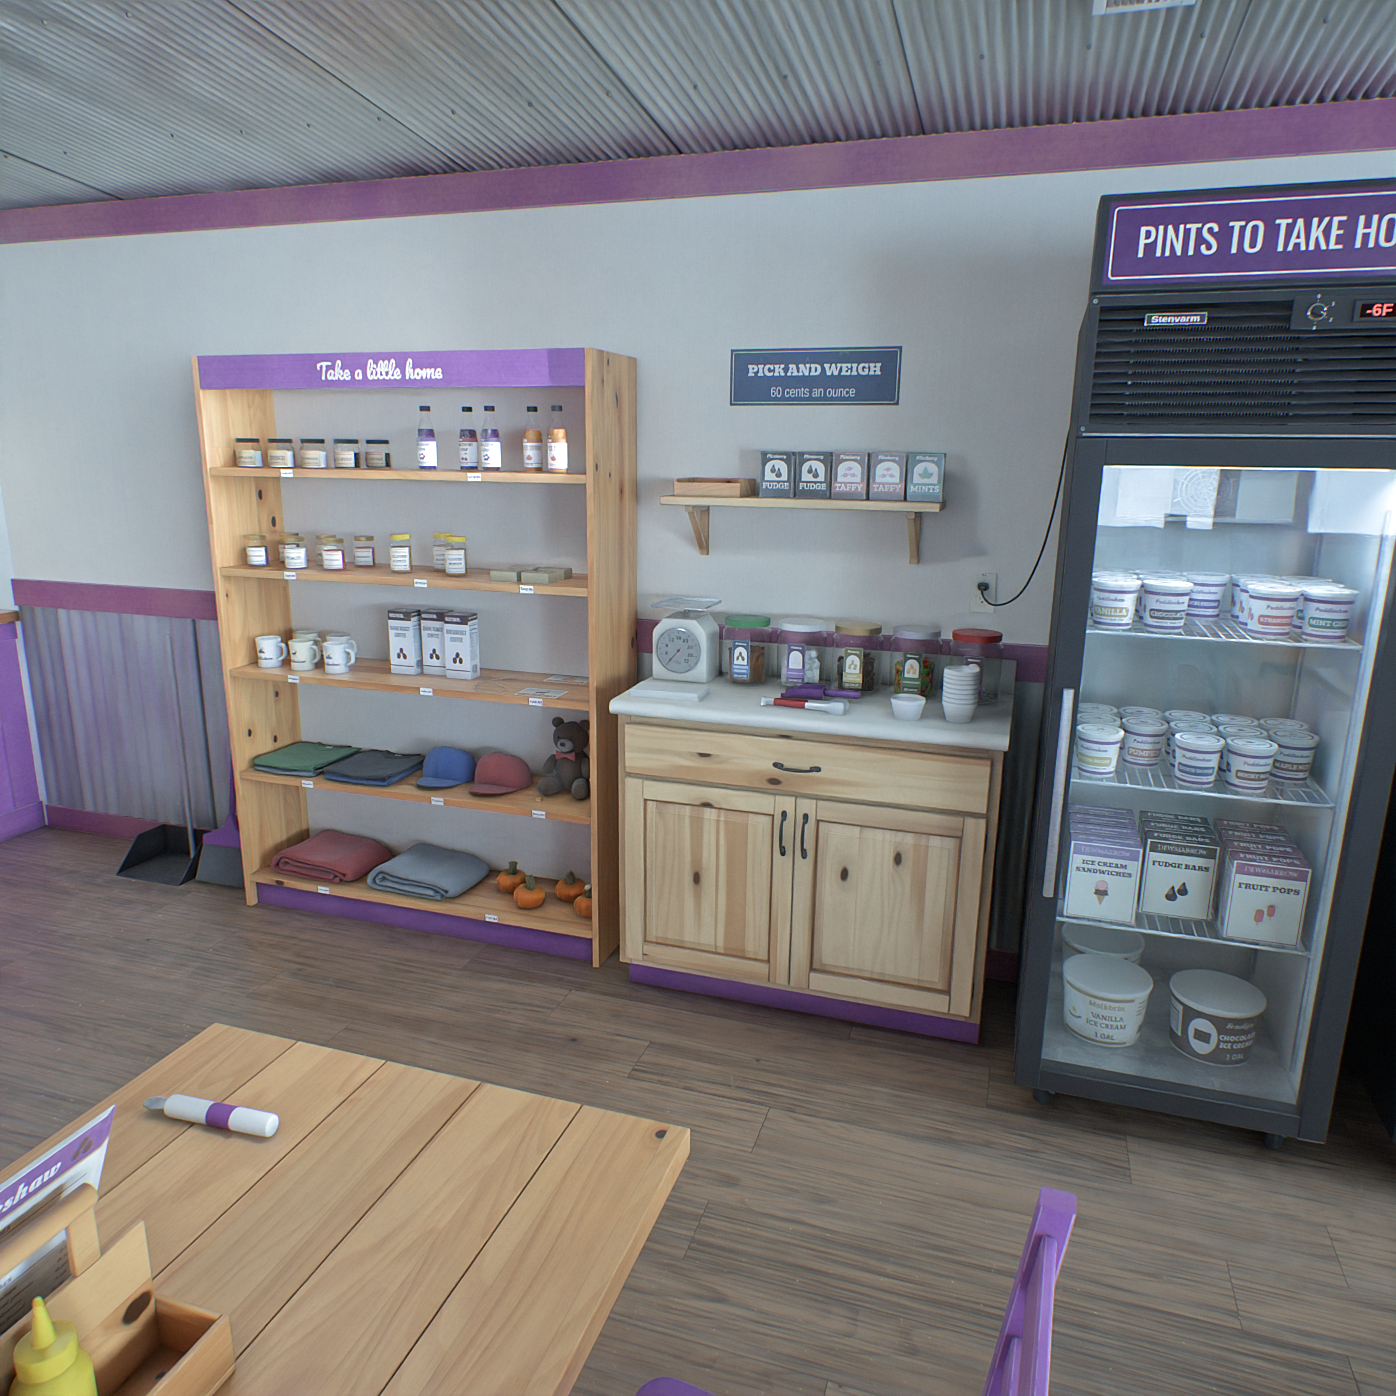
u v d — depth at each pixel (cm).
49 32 238.4
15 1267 82.3
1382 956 241.9
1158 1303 198.5
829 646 312.1
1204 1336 191.2
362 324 339.2
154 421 374.6
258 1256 110.8
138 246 359.8
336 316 341.6
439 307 329.2
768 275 294.9
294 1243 112.7
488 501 336.0
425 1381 96.2
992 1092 263.3
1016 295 275.8
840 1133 246.9
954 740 256.1
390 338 337.1
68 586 403.4
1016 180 269.7
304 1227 115.0
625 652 322.5
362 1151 127.4
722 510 314.9
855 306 289.4
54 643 413.9
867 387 292.9
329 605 365.0
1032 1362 87.0
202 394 323.4
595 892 318.2
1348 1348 189.0
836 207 285.1
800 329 295.5
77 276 370.8
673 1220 218.5
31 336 383.6
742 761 277.5
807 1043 284.1
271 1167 124.5
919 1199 225.4
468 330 327.8
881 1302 198.1
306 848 365.0
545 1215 117.1
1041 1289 94.3
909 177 275.9
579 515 327.0
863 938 278.2
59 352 381.1
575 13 219.2
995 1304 197.9
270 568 335.7
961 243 277.2
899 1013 290.1
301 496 358.4
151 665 400.1
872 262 285.3
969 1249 211.4
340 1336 101.0
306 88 261.6
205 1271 108.7
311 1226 115.1
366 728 372.0
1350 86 236.1
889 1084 266.1
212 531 333.3
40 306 379.1
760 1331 191.3
